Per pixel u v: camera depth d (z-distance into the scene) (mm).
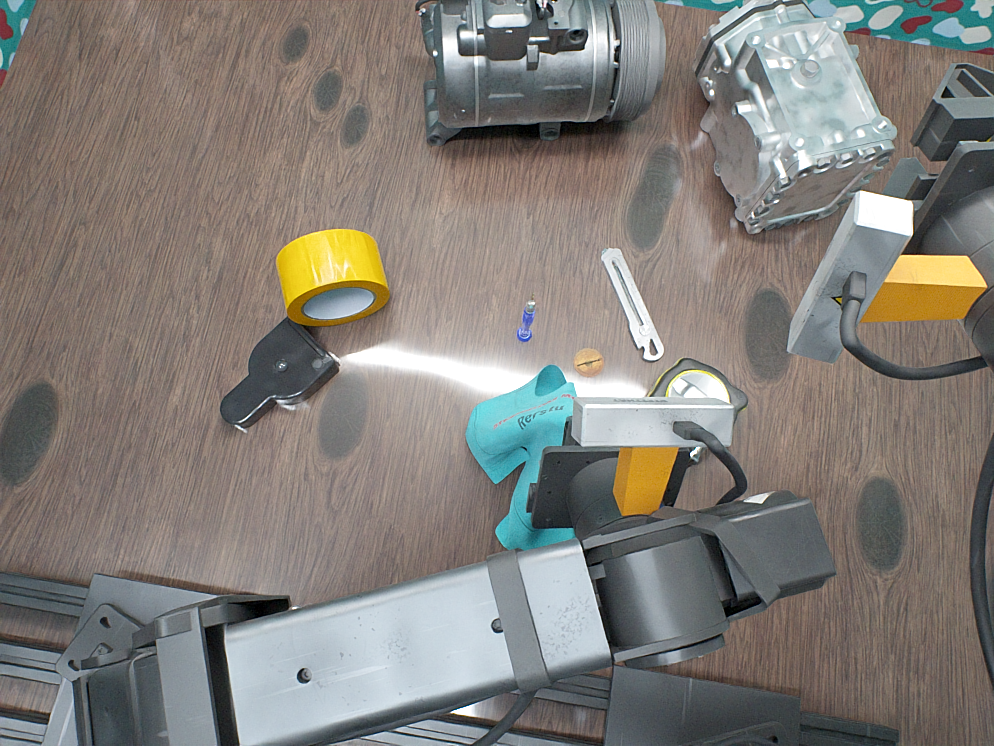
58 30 941
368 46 948
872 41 972
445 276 867
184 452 803
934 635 775
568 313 859
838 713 752
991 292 343
